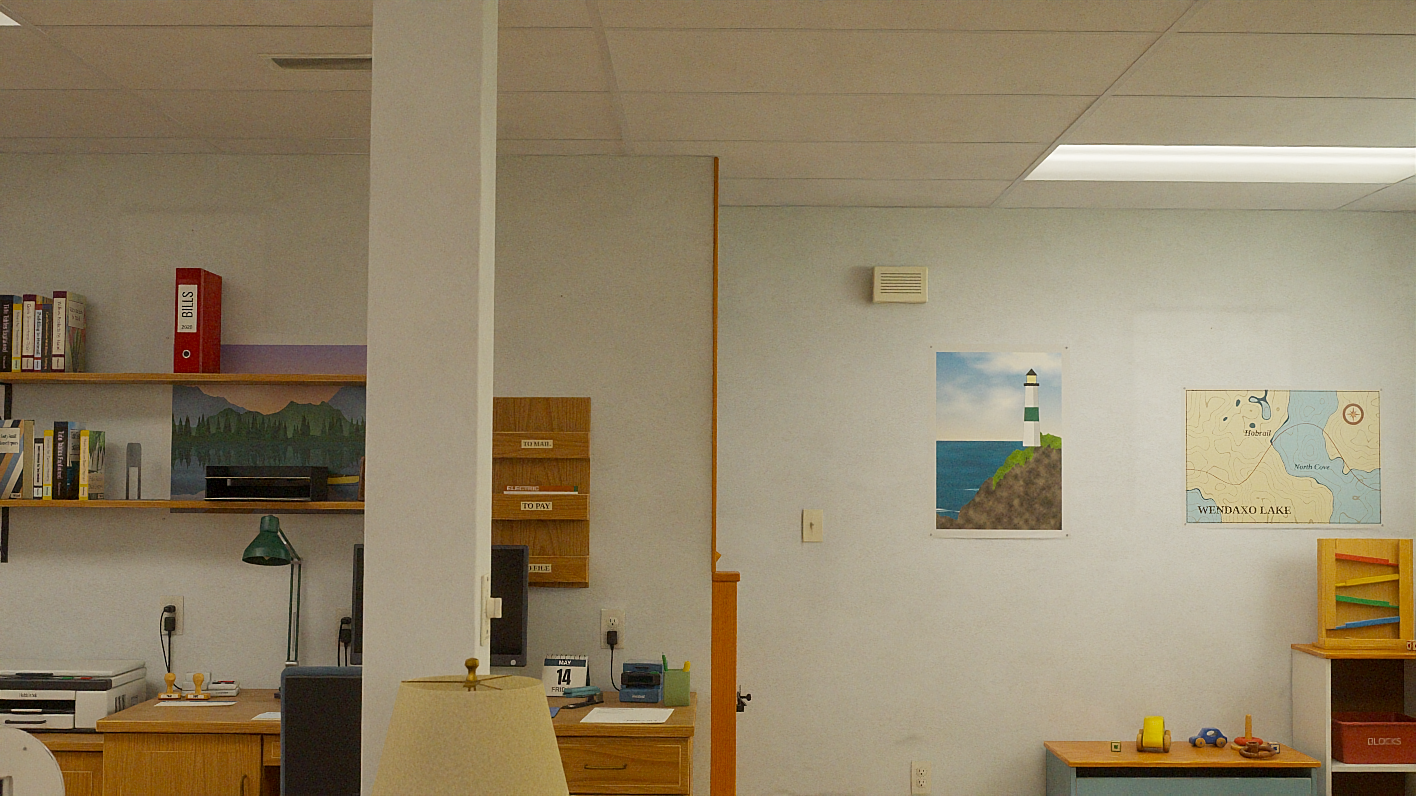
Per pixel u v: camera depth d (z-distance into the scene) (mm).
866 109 4450
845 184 5594
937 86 4182
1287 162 5145
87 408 5076
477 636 2748
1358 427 6016
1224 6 3454
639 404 5080
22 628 5046
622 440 5075
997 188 5650
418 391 2743
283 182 5108
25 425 4888
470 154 2761
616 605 5053
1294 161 5128
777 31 3670
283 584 5054
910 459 6009
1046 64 3951
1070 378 6023
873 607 5985
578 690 4660
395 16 2771
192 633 5047
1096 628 5983
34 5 3496
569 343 5088
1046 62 3932
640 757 4359
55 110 4511
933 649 5979
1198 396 6019
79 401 5077
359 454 5070
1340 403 6019
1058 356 6024
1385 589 5857
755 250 6041
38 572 5054
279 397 5077
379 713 2720
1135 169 5283
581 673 4887
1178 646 5981
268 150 5057
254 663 5043
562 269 5098
